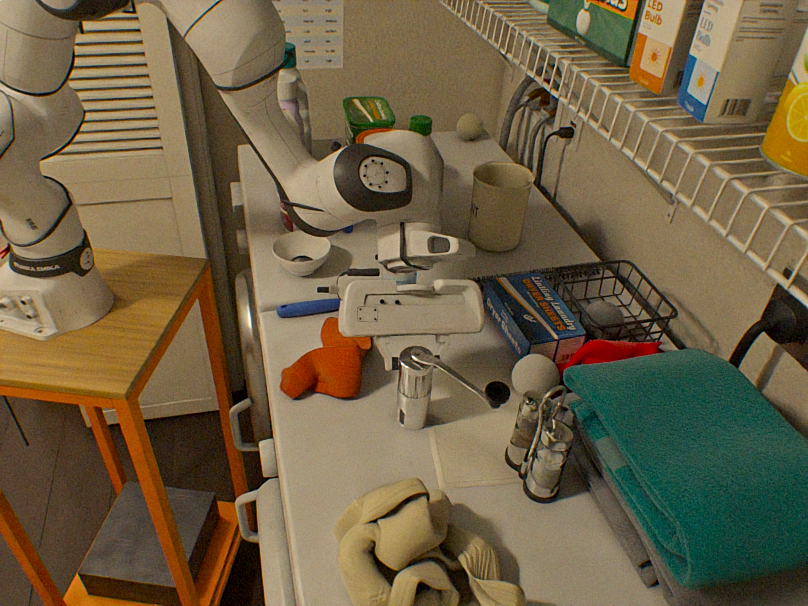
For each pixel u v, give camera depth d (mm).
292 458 867
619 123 1360
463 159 1630
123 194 1661
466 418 937
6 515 1259
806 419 974
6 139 865
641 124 1287
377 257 906
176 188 1684
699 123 1125
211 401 2171
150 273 1229
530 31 1691
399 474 854
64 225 1008
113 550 1524
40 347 1053
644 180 1300
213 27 714
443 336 879
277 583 928
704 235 1148
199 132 1704
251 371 1425
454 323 877
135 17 1434
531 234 1354
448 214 1406
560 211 1663
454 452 886
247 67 746
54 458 2029
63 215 996
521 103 1757
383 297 854
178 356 2033
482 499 828
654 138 1252
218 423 2175
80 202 1647
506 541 781
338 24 1691
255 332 1437
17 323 1084
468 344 1068
